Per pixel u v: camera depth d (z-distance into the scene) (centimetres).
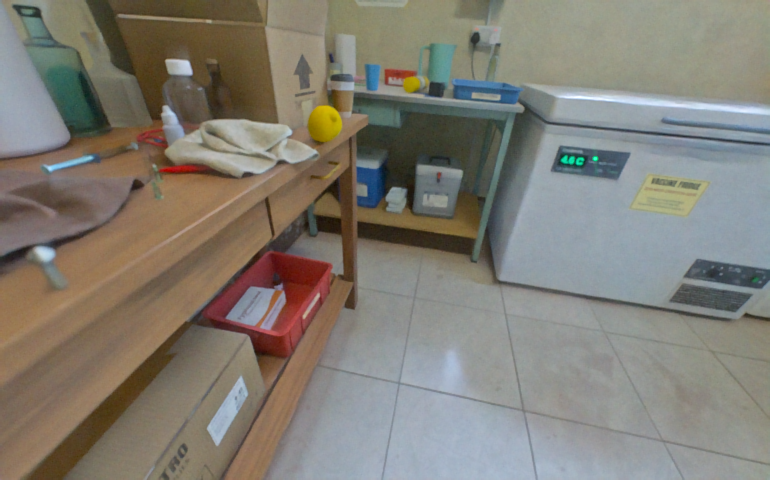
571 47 148.8
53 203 29.1
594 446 83.0
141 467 42.7
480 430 84.7
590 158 103.2
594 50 147.7
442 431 83.9
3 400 20.3
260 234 47.9
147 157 44.8
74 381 24.4
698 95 149.1
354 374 97.0
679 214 107.8
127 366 28.8
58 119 44.9
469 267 151.1
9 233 25.2
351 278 112.2
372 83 121.2
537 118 112.4
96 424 46.9
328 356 102.1
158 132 56.9
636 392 98.2
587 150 102.1
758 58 137.9
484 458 78.8
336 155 75.6
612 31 142.7
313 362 83.0
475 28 149.8
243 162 41.6
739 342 119.4
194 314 97.1
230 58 55.0
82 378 25.0
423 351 106.3
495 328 117.6
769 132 86.5
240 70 55.7
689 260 116.0
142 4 53.3
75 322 20.5
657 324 125.1
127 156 44.6
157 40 56.4
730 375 105.8
